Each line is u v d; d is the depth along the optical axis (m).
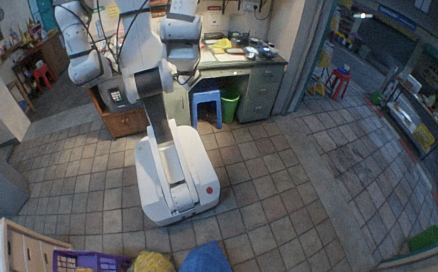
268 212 1.205
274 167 1.482
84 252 0.558
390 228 0.976
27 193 0.928
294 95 1.739
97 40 0.915
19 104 1.496
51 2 2.226
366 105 2.441
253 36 1.623
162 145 1.283
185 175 0.934
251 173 1.434
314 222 1.134
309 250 0.984
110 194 1.192
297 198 1.282
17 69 1.492
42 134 1.521
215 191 1.000
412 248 0.714
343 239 1.007
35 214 0.873
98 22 0.850
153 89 0.653
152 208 0.857
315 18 1.088
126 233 1.011
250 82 1.388
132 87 0.602
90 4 0.367
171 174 1.031
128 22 0.452
